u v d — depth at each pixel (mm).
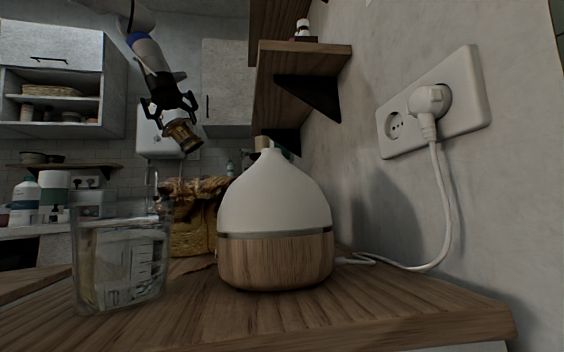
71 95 1521
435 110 234
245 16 2072
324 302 181
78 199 1439
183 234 392
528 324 187
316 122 670
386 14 342
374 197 386
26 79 1565
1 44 1453
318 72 498
